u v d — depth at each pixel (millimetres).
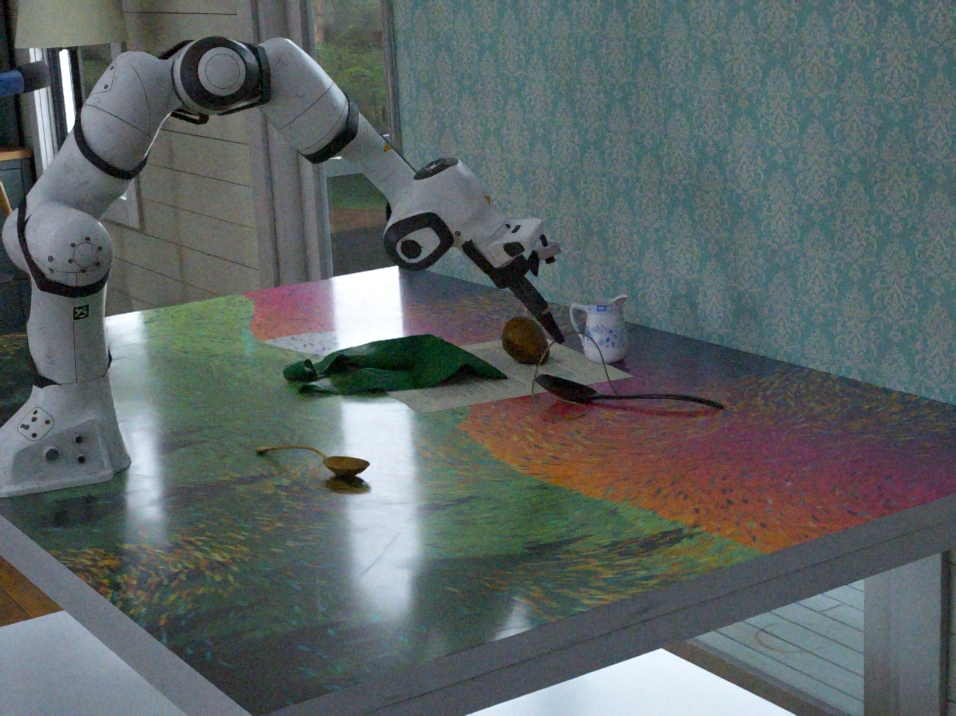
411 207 2538
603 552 2034
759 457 2356
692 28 2899
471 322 3271
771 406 2598
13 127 6538
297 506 2263
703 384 2742
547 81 3283
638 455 2396
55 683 3200
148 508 2289
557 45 3235
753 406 2603
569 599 1898
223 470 2436
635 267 3154
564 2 3192
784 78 2733
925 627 2786
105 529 2215
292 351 3121
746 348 2930
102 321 2428
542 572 1982
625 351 2905
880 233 2616
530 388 2776
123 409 2792
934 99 2477
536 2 3267
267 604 1933
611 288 3228
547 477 2323
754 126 2813
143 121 2393
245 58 2384
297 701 1681
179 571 2051
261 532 2171
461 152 3591
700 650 3405
